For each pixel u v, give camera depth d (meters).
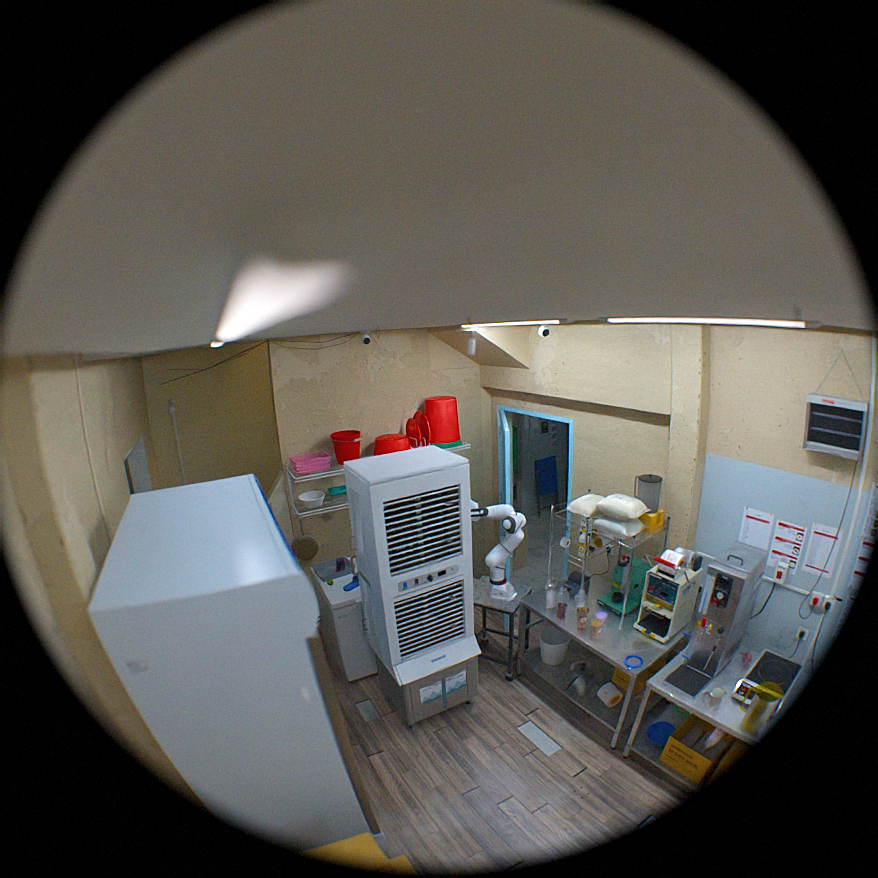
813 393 1.747
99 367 2.039
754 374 2.104
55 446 0.983
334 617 3.054
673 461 2.583
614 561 3.270
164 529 1.482
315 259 0.178
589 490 3.254
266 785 1.221
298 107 0.082
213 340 1.407
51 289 0.195
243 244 0.211
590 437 3.369
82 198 0.095
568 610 2.878
